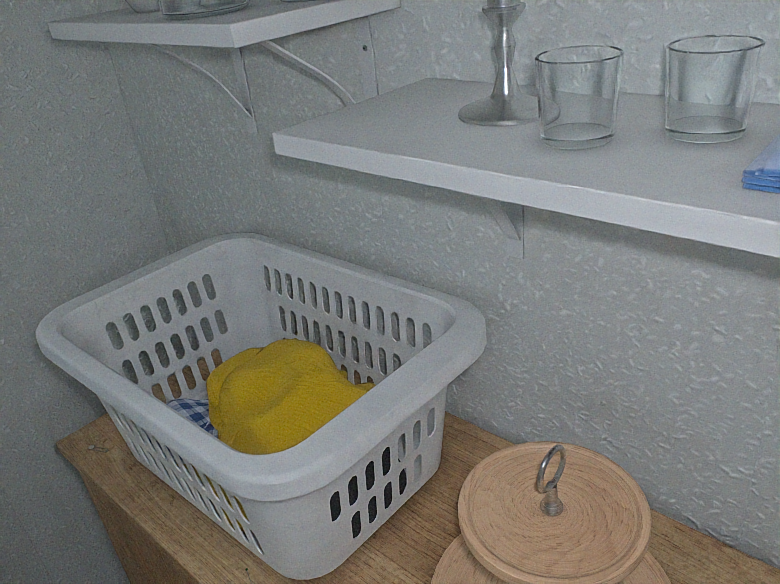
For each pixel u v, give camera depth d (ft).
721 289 2.179
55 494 4.830
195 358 3.625
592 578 1.855
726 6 1.820
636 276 2.373
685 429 2.513
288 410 2.684
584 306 2.587
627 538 1.972
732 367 2.272
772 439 2.286
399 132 1.982
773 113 1.753
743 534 2.539
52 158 4.220
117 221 4.643
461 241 2.887
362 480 2.515
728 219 1.265
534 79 2.313
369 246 3.337
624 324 2.497
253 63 3.339
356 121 2.147
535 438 3.110
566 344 2.733
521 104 1.962
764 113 1.761
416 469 3.025
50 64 4.072
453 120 2.032
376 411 2.227
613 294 2.472
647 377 2.529
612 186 1.438
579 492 2.144
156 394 3.779
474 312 2.706
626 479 2.153
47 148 4.183
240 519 2.556
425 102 2.266
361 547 2.696
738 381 2.279
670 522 2.638
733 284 2.144
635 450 2.726
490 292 2.901
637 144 1.657
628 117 1.862
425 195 2.916
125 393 2.477
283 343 3.200
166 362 5.235
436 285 3.121
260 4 2.517
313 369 2.798
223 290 3.685
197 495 2.829
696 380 2.389
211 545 2.789
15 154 4.058
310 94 3.146
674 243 2.221
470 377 3.241
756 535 2.501
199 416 3.307
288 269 3.472
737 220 1.254
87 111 4.304
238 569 2.668
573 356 2.735
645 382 2.545
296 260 3.398
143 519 2.959
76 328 3.109
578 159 1.609
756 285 2.094
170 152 4.326
